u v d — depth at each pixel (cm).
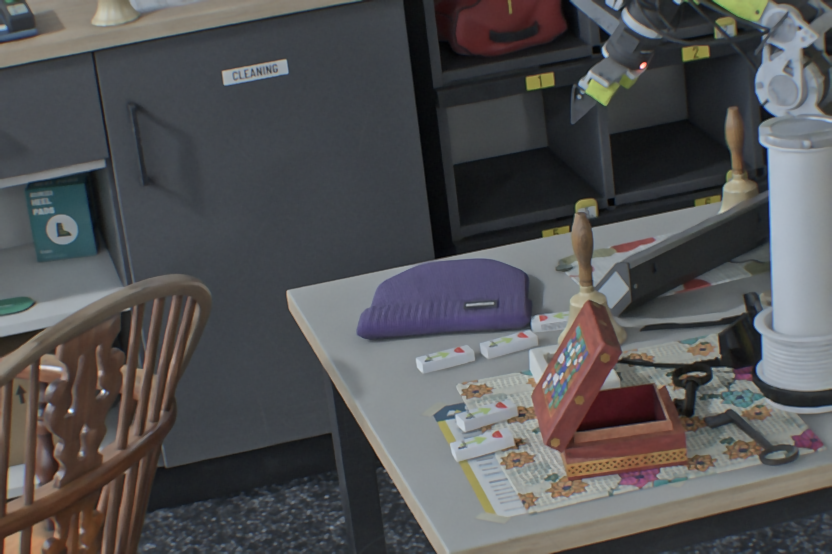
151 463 289.1
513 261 304.4
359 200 401.3
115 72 382.8
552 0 411.4
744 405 254.7
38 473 309.5
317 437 420.7
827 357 248.3
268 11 385.0
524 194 428.5
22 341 417.3
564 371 245.0
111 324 261.5
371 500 309.7
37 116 381.9
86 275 413.1
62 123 383.4
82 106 383.3
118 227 393.9
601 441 242.0
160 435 281.7
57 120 383.0
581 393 239.1
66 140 384.5
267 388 408.5
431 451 254.1
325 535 400.6
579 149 432.2
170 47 383.8
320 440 421.1
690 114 457.2
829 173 242.8
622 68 273.9
